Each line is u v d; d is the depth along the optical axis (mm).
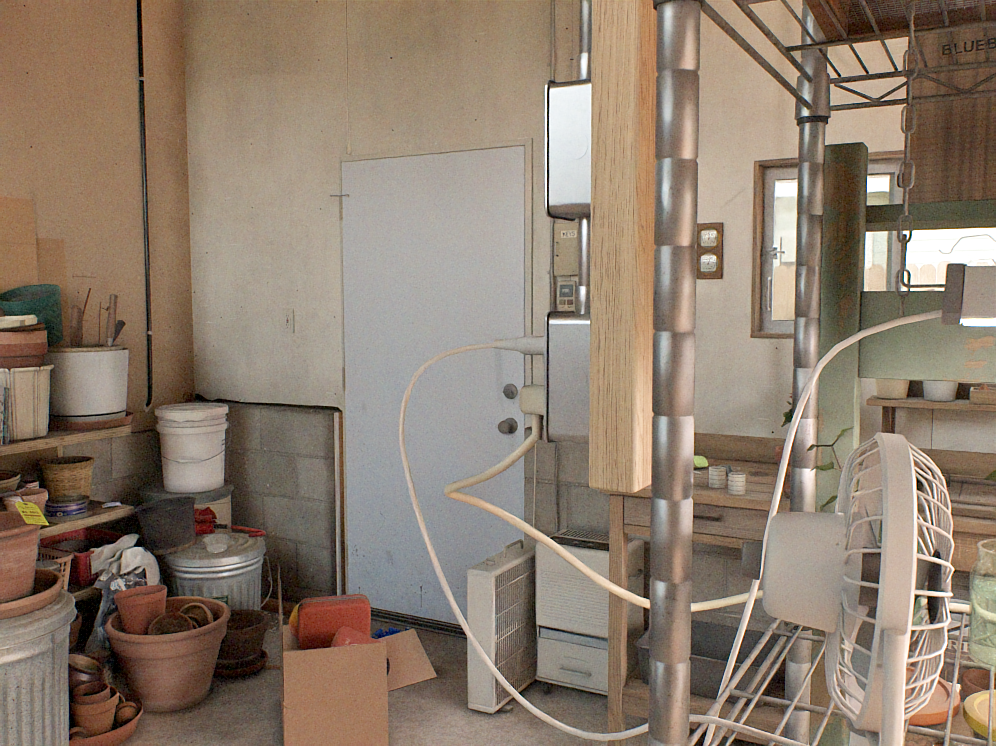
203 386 4593
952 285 638
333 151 4094
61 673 2572
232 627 3651
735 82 3224
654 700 569
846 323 946
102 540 3917
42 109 3844
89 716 2946
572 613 3260
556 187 715
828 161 943
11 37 3714
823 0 664
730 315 3294
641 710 2820
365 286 4049
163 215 4414
